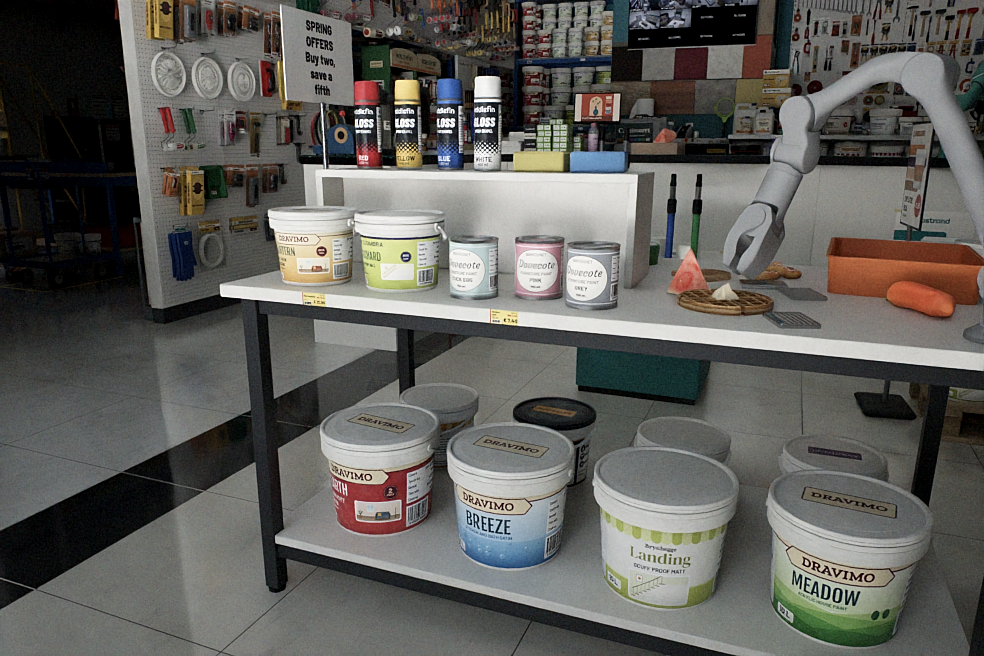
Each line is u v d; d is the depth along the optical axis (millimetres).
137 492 2356
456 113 1745
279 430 2872
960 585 1853
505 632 1681
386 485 1732
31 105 8040
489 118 1681
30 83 8004
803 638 1409
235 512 2230
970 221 3996
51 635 1659
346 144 3835
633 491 1469
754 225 1362
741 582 1595
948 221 4037
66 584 1854
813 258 4353
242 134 5052
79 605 1769
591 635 1516
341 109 7172
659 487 1486
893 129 7023
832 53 8847
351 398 3235
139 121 4278
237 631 1682
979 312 1360
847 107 8930
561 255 1462
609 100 8076
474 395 2196
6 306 5090
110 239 6376
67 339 4218
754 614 1485
